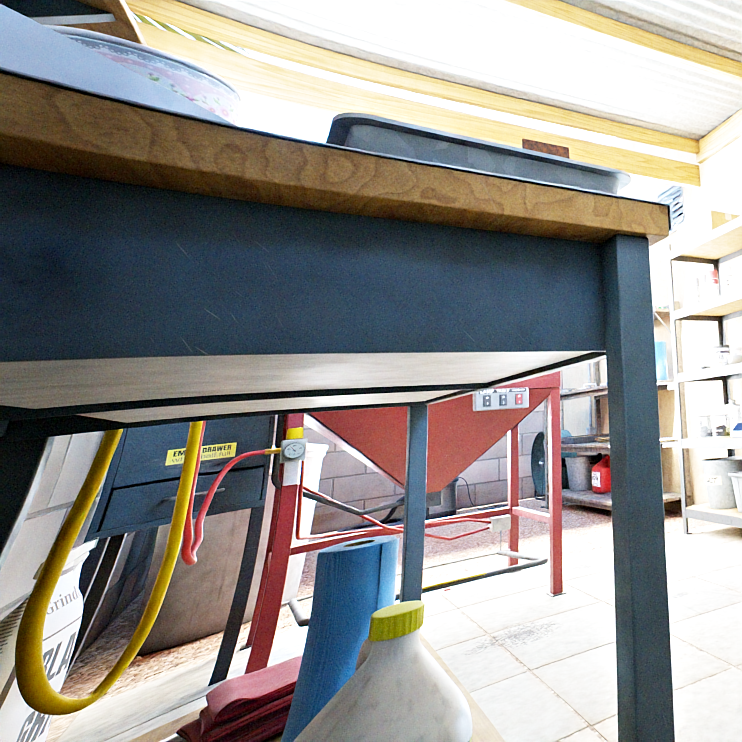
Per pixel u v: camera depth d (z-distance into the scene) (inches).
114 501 80.73
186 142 17.54
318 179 18.86
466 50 115.54
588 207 23.82
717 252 145.85
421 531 58.94
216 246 18.96
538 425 227.43
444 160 21.87
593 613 85.05
